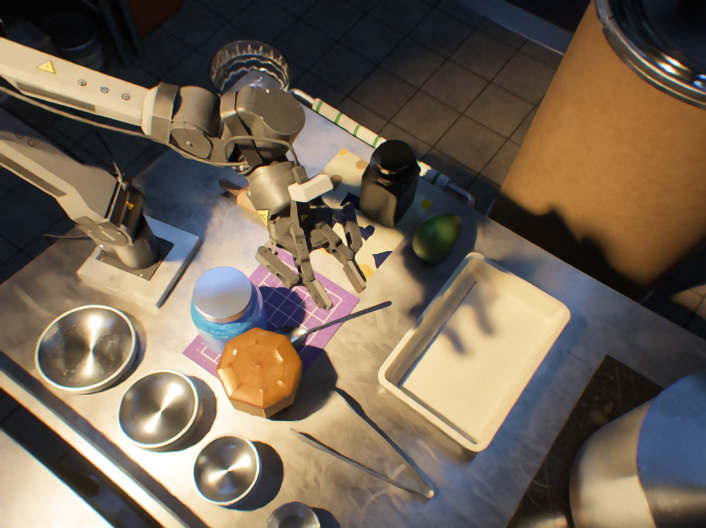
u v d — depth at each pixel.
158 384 0.885
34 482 0.846
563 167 1.482
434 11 2.542
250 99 0.642
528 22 2.518
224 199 1.068
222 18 2.484
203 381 0.914
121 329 0.939
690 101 1.158
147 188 1.072
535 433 0.895
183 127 0.657
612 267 1.637
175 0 2.446
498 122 2.285
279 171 0.680
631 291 1.767
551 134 1.493
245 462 0.830
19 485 0.845
